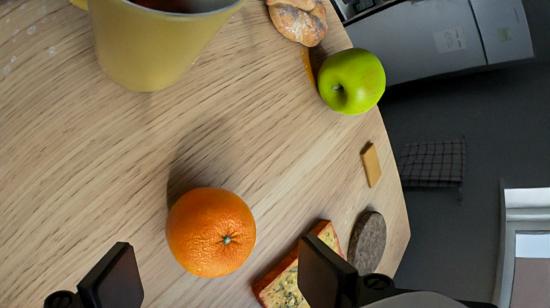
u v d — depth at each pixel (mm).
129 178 128
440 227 587
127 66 93
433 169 747
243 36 191
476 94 1077
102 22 60
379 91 207
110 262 58
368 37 1362
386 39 1281
